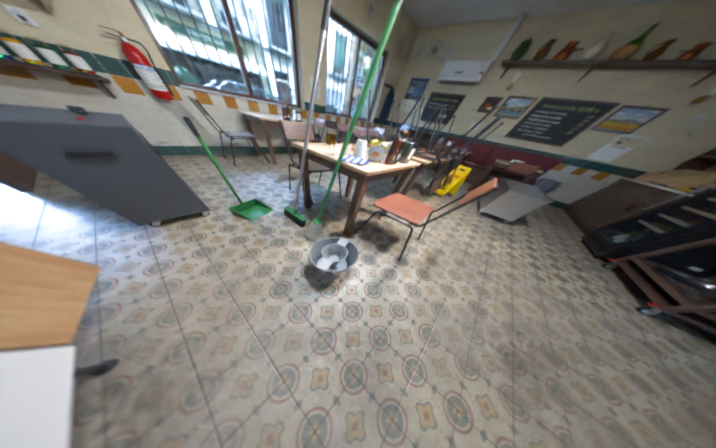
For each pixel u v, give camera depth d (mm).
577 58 2120
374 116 3800
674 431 607
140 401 459
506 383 641
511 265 1296
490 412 564
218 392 497
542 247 1639
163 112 1681
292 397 514
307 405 506
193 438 425
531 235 1833
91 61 1263
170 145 1893
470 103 3020
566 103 2355
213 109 1913
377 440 473
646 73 1904
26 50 1047
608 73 2046
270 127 2470
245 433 445
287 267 916
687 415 657
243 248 975
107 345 539
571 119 2405
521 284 1132
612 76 2041
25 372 348
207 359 553
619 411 629
